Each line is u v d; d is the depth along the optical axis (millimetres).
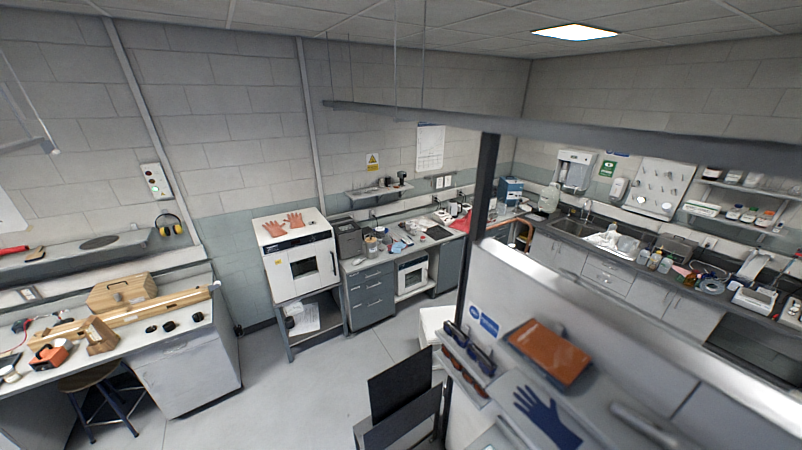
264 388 2434
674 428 697
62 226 1892
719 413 640
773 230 2189
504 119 1077
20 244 1822
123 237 1990
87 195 1898
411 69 2797
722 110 2372
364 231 3043
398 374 1545
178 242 2293
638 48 2715
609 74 2977
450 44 2530
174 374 1991
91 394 2384
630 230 3134
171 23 1790
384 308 2995
